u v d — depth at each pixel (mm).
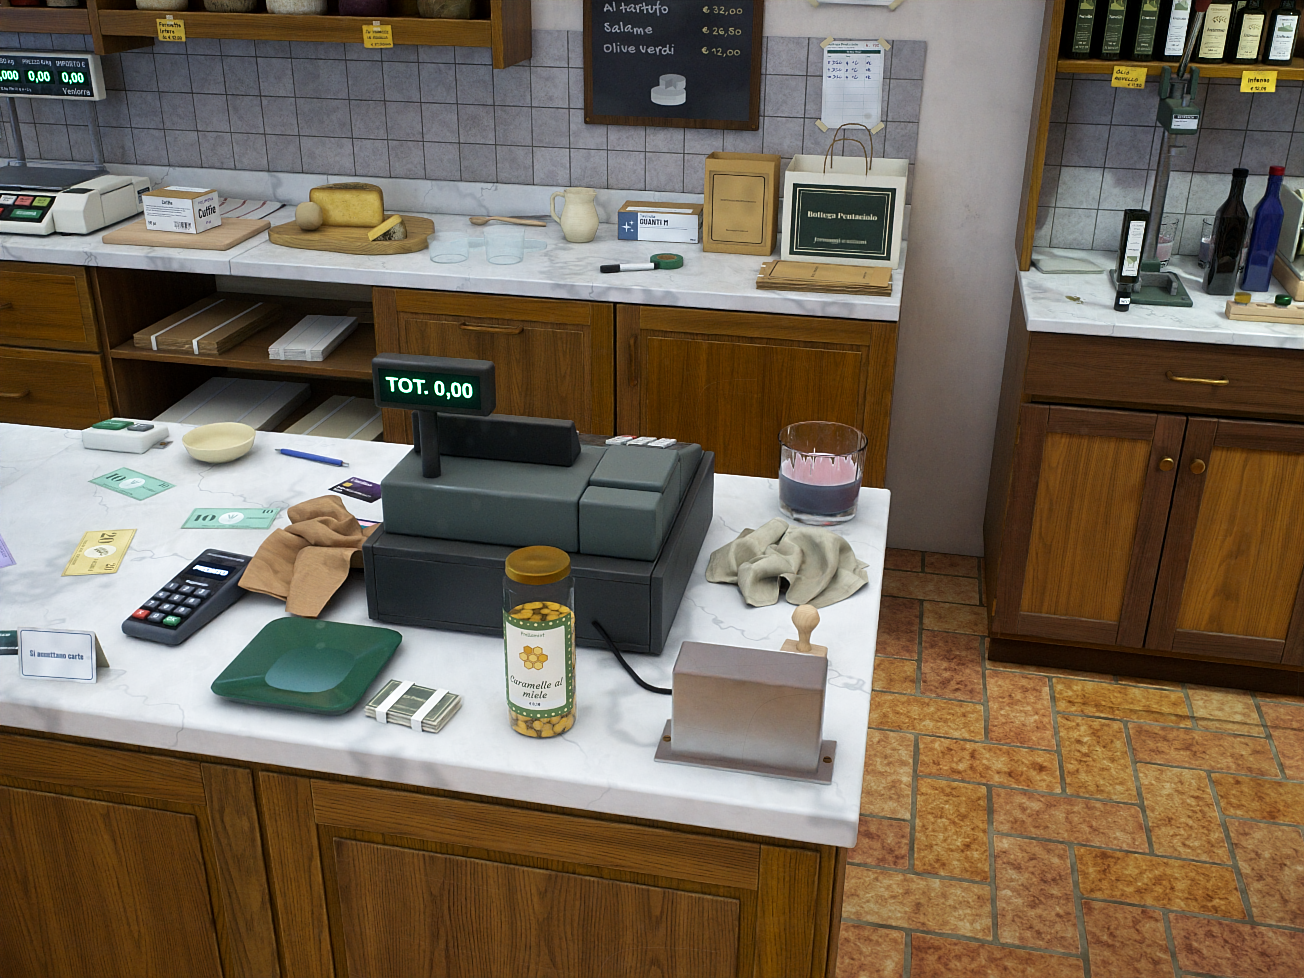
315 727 1376
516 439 1555
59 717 1415
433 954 1479
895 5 3153
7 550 1734
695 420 3071
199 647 1518
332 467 1988
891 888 2477
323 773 1407
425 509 1521
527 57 3352
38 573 1678
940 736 2924
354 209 3315
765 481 1952
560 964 1443
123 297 3403
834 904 1346
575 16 3333
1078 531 2963
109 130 3728
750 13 3220
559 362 3083
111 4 3389
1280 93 3055
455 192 3570
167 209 3300
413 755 1335
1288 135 3088
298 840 1449
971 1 3125
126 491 1904
